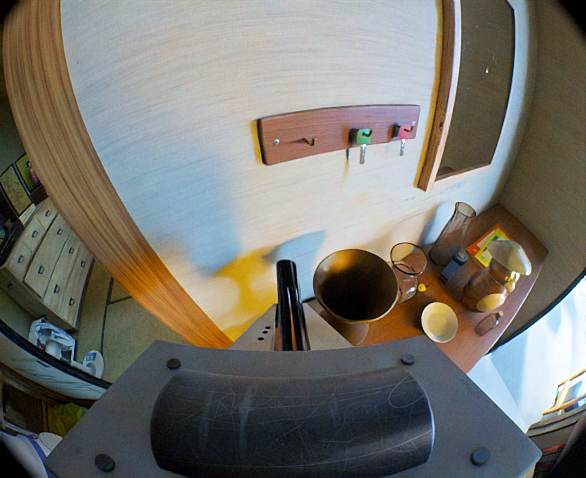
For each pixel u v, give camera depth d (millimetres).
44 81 83
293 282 184
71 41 76
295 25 163
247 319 518
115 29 98
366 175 344
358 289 341
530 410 446
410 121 284
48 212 1287
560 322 785
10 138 778
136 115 170
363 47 198
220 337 541
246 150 248
